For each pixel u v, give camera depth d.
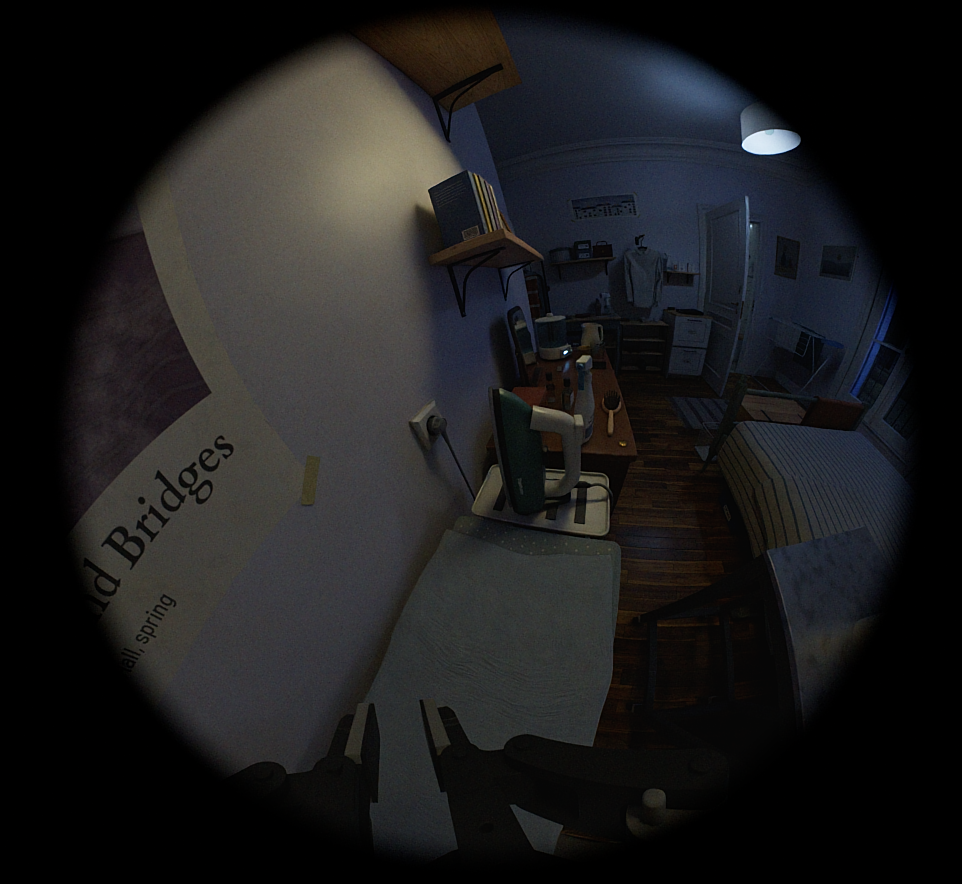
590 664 0.182
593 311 2.397
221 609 0.086
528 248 0.469
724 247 0.928
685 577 0.724
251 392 0.148
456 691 0.186
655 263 1.542
